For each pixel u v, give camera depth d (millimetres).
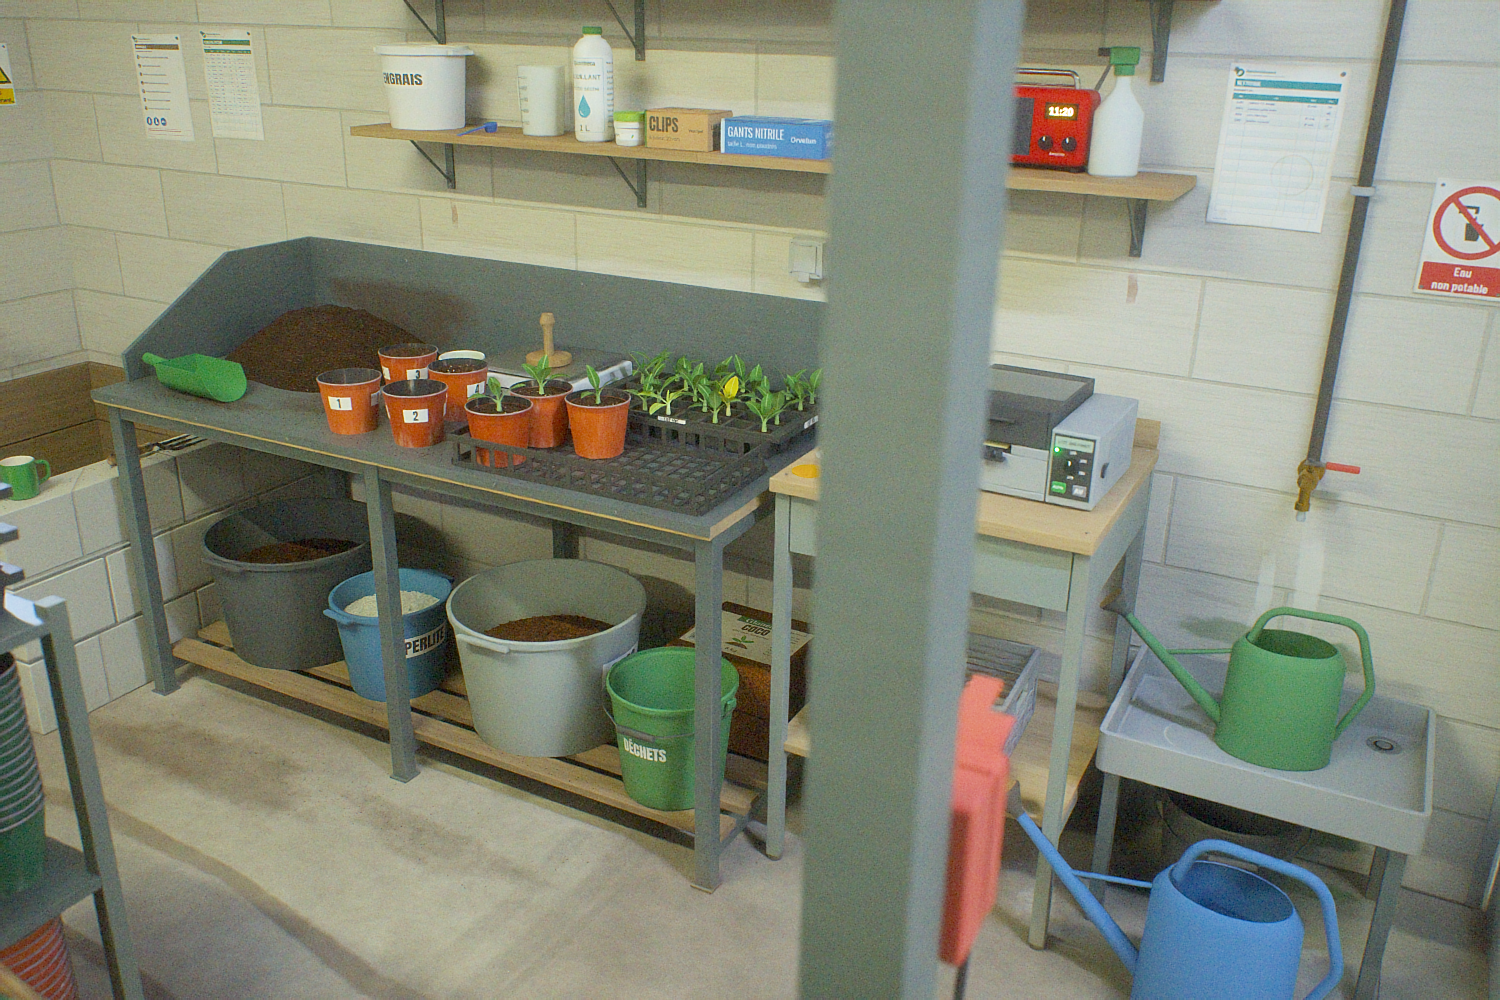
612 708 2986
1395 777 2463
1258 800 2349
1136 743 2429
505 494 2573
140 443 4261
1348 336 2456
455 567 3797
